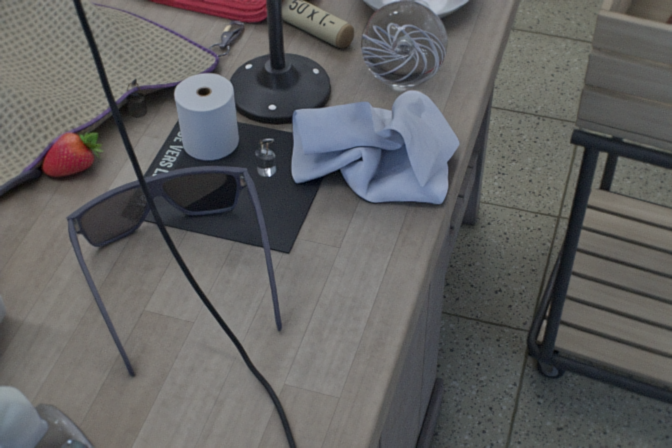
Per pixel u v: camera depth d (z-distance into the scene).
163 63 1.003
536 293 1.985
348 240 0.848
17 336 0.787
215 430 0.729
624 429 1.780
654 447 1.756
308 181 0.893
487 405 1.817
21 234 0.858
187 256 0.839
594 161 1.427
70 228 0.798
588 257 1.900
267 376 0.759
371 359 0.768
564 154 2.243
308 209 0.870
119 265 0.834
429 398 1.718
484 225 2.106
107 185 0.895
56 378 0.761
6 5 1.011
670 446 1.756
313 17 1.015
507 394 1.832
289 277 0.822
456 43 1.022
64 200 0.884
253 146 0.924
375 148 0.878
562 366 1.763
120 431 0.730
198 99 0.880
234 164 0.909
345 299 0.807
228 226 0.859
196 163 0.910
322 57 1.010
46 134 0.930
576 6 2.605
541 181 2.189
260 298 0.808
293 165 0.894
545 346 1.744
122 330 0.789
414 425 1.584
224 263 0.833
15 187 0.896
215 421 0.734
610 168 1.974
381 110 0.930
